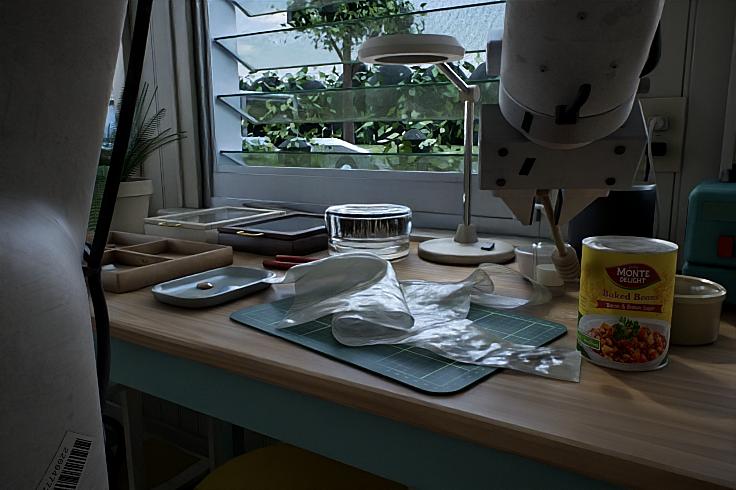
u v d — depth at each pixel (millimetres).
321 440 567
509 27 300
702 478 340
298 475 846
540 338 560
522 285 764
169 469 1459
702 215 635
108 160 1370
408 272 840
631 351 486
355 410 538
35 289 184
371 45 697
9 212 220
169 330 601
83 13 282
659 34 320
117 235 1043
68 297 199
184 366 663
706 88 877
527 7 281
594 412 418
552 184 394
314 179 1313
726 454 363
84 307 211
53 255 204
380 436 528
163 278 792
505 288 750
